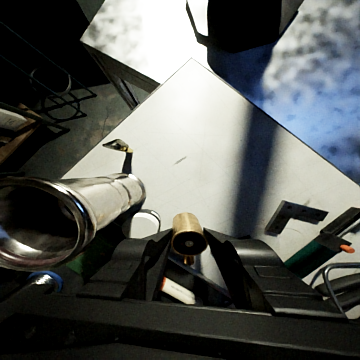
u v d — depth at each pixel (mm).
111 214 65
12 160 1002
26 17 664
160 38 193
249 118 116
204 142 121
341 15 182
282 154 120
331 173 121
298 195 125
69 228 74
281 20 178
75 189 51
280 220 125
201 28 182
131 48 196
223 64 195
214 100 115
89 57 879
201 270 140
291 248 133
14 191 53
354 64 190
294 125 205
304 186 124
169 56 196
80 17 527
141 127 120
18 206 59
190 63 111
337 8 181
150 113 118
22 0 617
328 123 203
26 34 708
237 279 63
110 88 903
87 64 886
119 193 77
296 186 124
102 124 941
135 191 103
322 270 130
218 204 129
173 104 117
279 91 198
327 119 202
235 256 52
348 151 208
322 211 122
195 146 121
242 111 116
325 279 123
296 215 128
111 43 196
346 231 117
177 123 119
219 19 179
